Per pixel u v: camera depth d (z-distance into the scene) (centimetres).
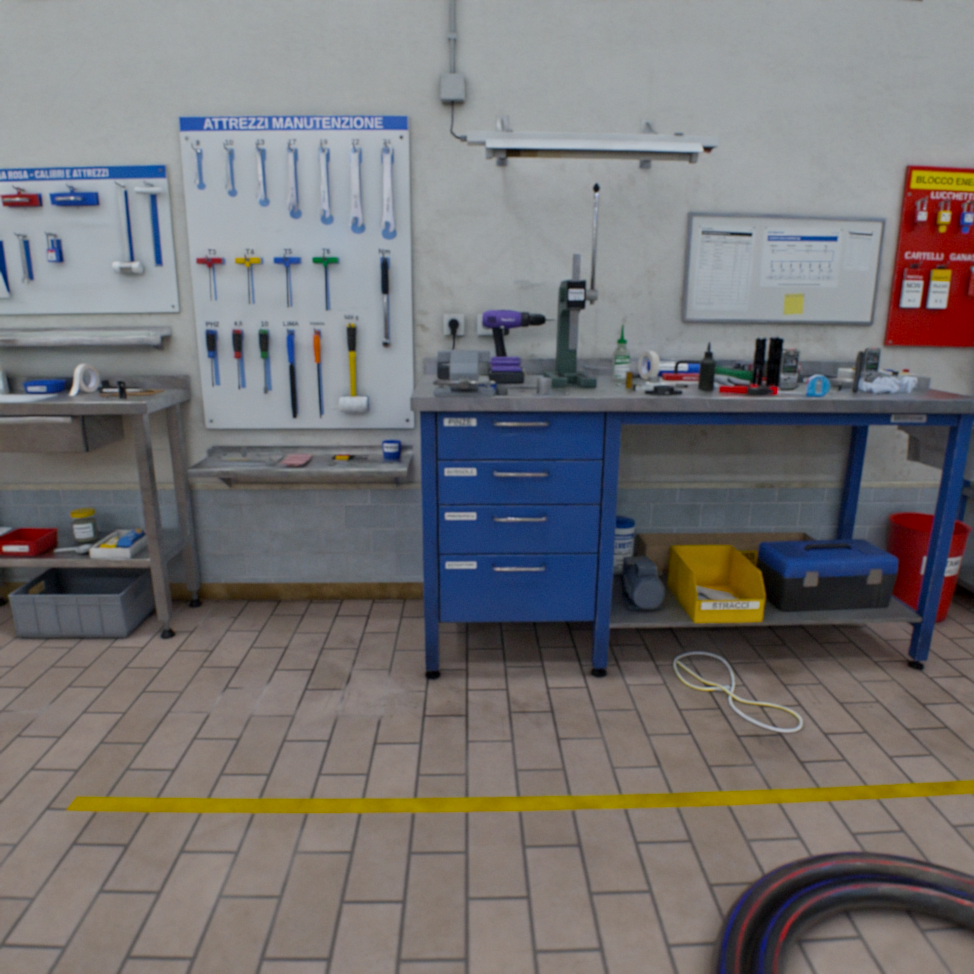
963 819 152.1
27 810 153.7
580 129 229.2
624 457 259.8
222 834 148.7
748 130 230.6
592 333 247.3
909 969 116.2
